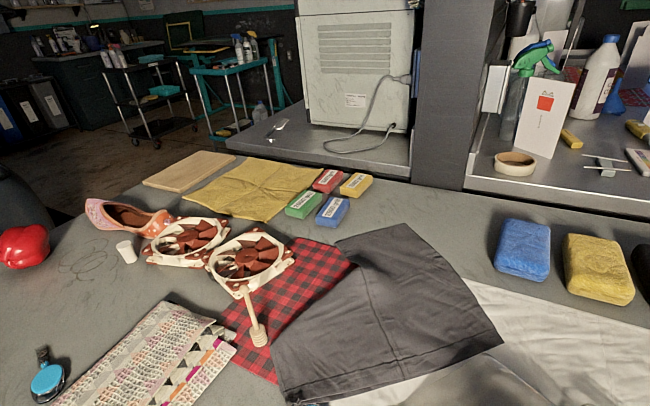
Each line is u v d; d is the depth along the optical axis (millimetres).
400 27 834
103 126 4426
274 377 402
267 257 566
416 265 547
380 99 958
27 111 3784
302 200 713
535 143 820
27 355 456
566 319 444
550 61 874
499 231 612
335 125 1074
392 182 798
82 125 4324
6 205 1495
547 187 698
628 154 775
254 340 432
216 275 534
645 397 356
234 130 2929
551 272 518
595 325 433
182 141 3715
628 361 390
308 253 593
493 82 767
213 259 563
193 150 3456
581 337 420
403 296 490
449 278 517
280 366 409
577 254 498
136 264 605
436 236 612
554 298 475
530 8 983
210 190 819
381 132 1033
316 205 726
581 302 466
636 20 2543
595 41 2714
